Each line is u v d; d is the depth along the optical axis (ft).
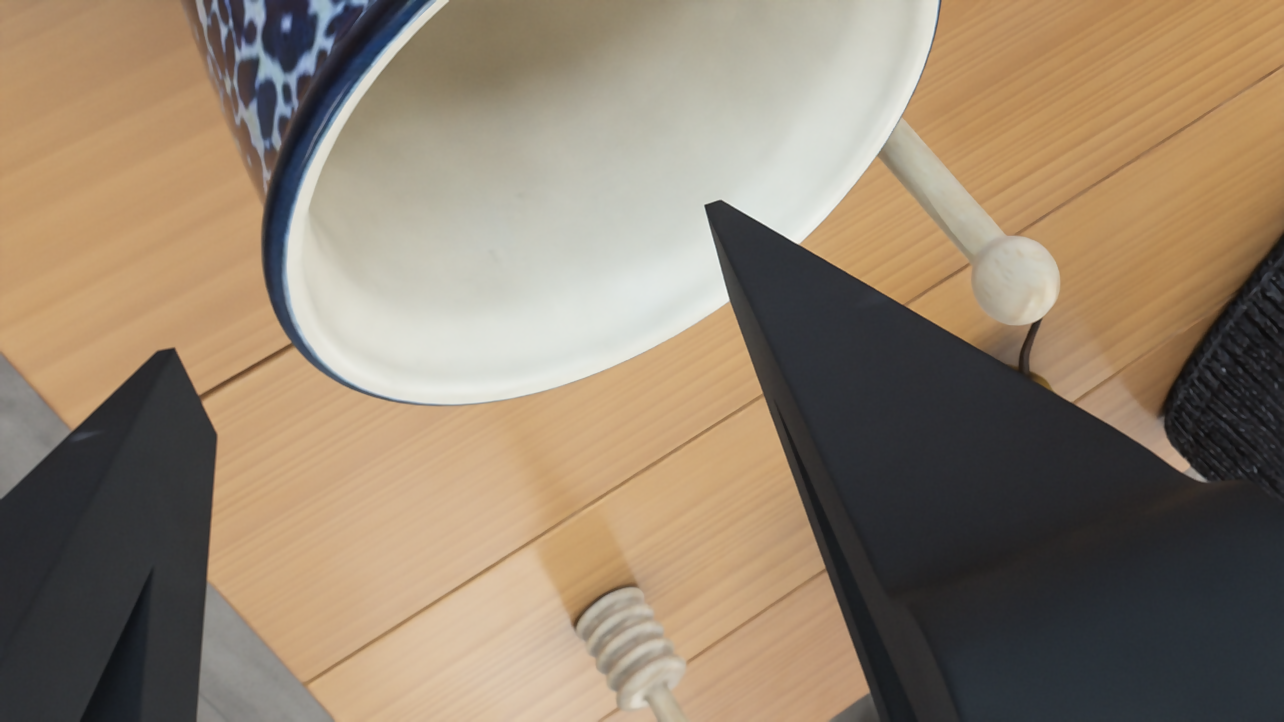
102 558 0.436
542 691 1.687
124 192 0.991
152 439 0.476
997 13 1.377
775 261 0.471
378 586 1.404
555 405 1.380
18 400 4.860
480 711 1.641
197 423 0.506
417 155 0.852
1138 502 0.346
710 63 0.873
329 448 1.251
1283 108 1.788
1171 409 2.115
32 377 1.043
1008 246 0.847
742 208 0.847
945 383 0.402
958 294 1.646
